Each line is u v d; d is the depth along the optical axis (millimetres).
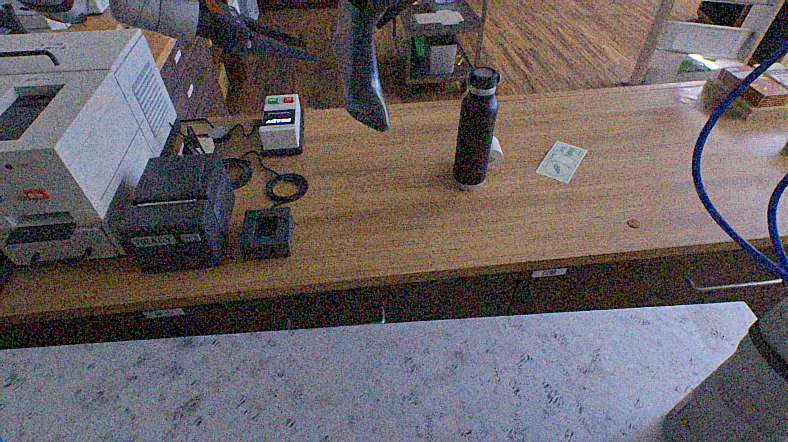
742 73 1205
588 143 1096
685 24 2526
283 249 825
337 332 716
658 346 692
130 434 608
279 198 956
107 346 705
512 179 1000
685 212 916
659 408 624
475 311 945
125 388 655
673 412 590
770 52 3039
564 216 912
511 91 3075
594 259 848
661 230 880
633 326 717
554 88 3096
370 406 630
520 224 897
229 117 1206
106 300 777
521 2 4321
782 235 867
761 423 460
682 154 1058
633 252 847
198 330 872
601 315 733
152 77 1027
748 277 976
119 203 834
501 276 865
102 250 819
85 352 698
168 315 826
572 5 4239
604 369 666
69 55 893
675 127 1140
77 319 802
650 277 930
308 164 1051
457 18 2792
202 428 612
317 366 675
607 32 3770
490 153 993
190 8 661
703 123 1151
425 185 989
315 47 3644
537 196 957
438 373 664
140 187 802
